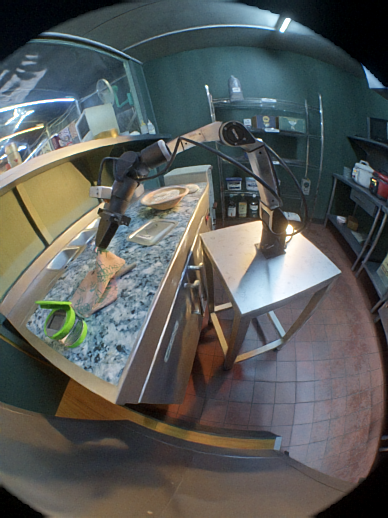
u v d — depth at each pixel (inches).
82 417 23.42
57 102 43.46
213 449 14.08
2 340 16.31
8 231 18.89
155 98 49.56
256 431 22.44
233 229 25.65
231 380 34.47
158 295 14.81
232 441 17.86
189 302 27.45
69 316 11.09
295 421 21.80
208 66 31.84
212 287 34.24
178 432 20.93
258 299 15.53
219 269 19.73
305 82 21.76
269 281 16.80
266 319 44.21
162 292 15.49
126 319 13.31
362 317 32.13
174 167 77.69
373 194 27.61
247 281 17.50
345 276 45.50
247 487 4.11
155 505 2.26
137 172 13.21
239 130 9.58
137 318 13.20
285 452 10.10
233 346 21.66
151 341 14.63
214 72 34.06
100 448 7.57
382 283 28.70
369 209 29.93
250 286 16.92
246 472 6.79
